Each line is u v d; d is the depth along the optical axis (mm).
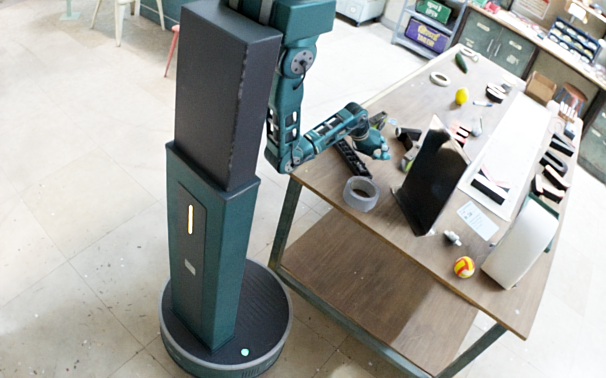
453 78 2232
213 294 1207
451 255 1300
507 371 1921
